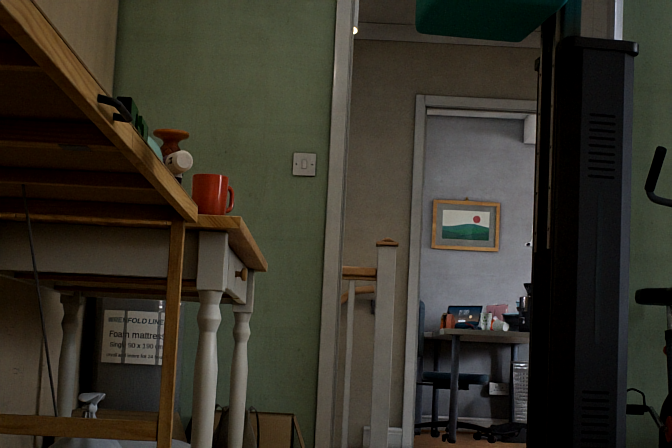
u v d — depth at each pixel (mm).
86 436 2555
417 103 7344
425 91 7369
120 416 3897
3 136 1745
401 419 7150
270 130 4796
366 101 7358
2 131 1746
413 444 7166
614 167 1781
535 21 1849
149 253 2756
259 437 4010
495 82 7379
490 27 1892
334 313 4710
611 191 1777
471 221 9749
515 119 9859
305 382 4688
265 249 4744
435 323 9671
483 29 1905
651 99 4825
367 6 7014
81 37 4183
